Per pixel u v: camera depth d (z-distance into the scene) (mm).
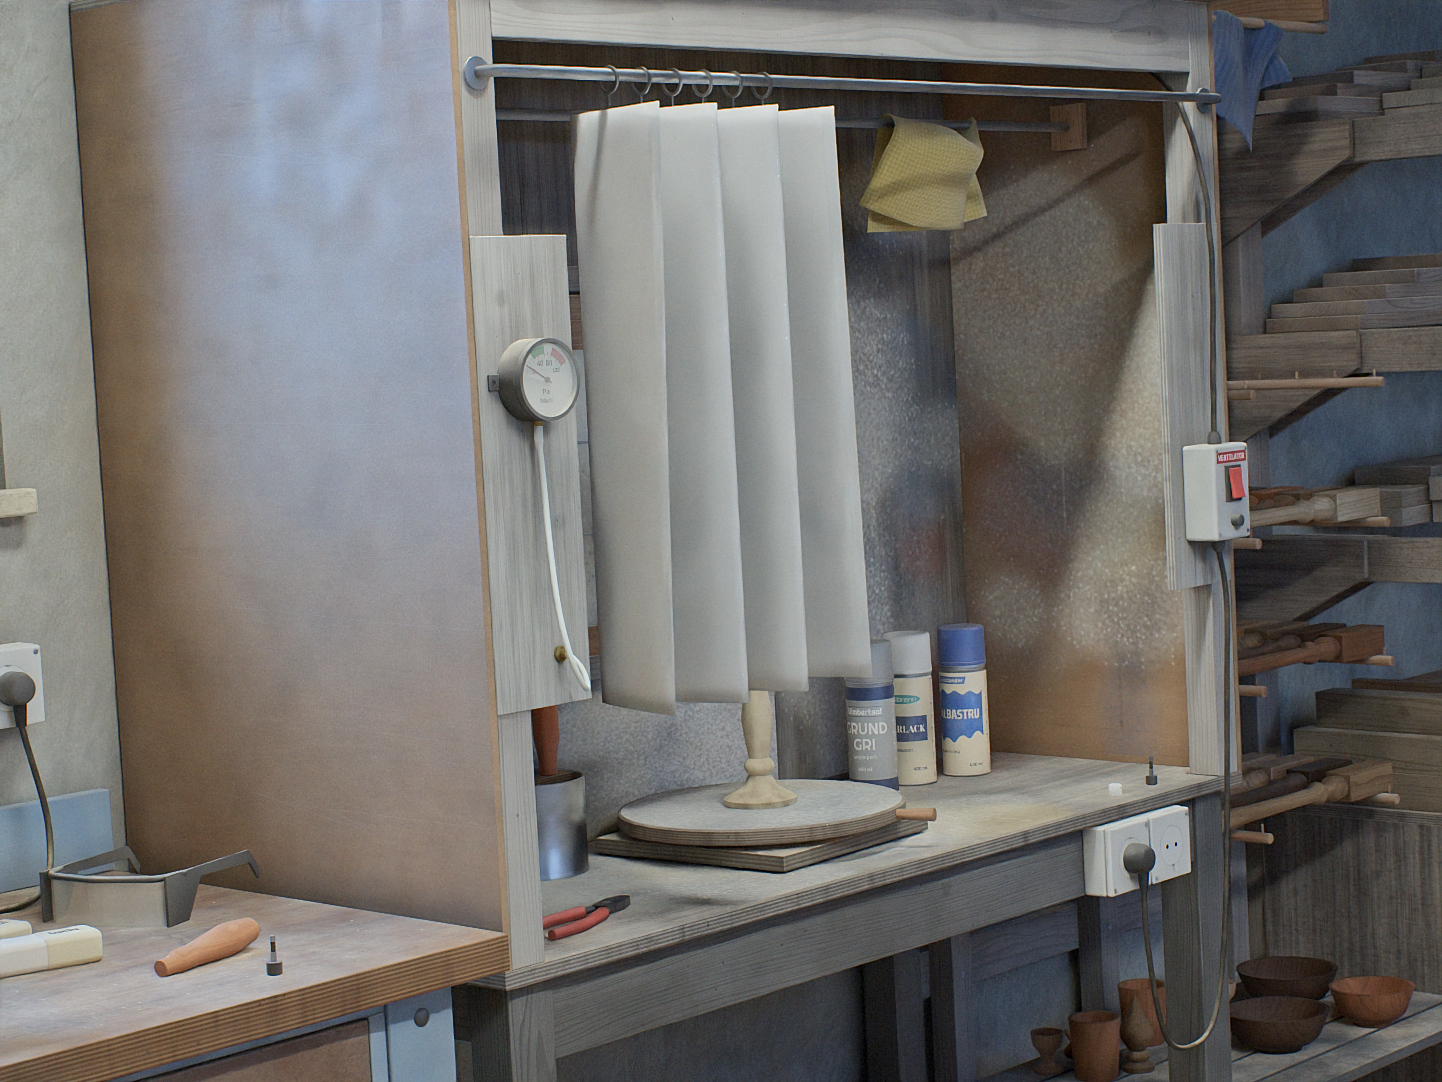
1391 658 4445
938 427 3901
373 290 2776
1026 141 3810
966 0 3237
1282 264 4880
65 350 3088
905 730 3684
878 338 3805
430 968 2607
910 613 3861
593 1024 2855
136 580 3092
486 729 2719
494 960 2665
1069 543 3820
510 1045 2767
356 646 2843
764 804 3289
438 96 2685
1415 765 4564
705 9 2922
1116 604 3776
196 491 3003
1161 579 3723
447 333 2707
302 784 2923
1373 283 4810
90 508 3113
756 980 3032
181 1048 2404
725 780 3594
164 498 3043
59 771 3088
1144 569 3740
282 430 2893
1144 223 3692
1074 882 3451
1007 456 3879
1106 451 3765
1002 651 3915
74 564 3099
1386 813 4594
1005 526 3892
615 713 3449
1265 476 4765
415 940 2667
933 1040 4165
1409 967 4590
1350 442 5050
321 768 2899
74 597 3099
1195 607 3637
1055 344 3807
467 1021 2823
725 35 2944
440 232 2701
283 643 2924
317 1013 2511
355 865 2875
